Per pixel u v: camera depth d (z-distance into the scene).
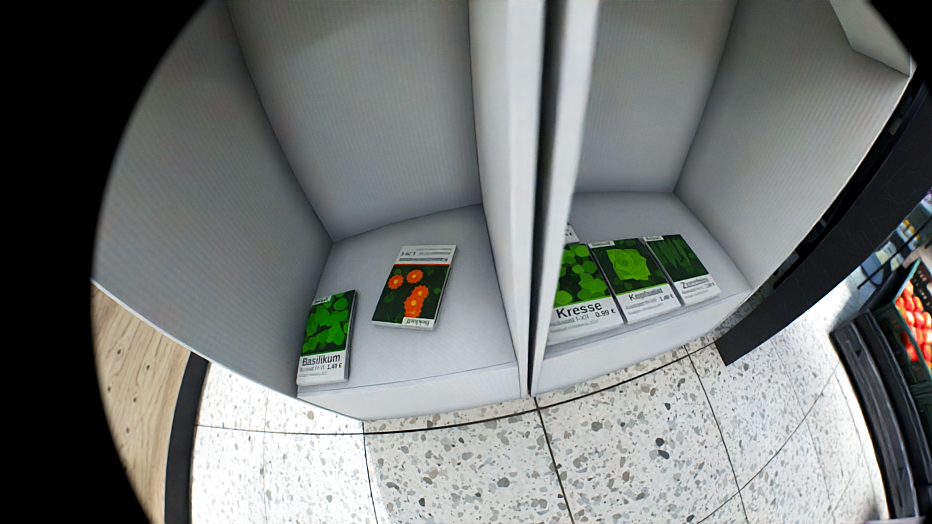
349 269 0.275
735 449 0.285
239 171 0.099
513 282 0.115
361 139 0.207
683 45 0.174
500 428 0.323
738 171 0.257
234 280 0.108
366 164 0.237
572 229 0.314
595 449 0.309
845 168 0.097
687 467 0.280
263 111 0.106
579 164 0.339
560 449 0.309
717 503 0.234
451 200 0.335
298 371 0.177
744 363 0.383
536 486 0.275
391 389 0.197
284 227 0.185
